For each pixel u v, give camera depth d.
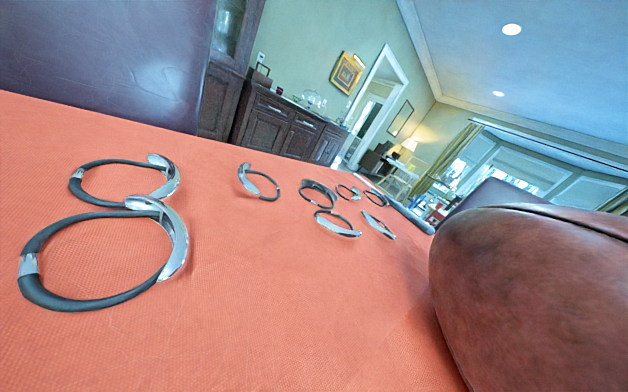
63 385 0.064
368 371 0.116
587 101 2.306
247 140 1.795
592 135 2.855
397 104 3.707
